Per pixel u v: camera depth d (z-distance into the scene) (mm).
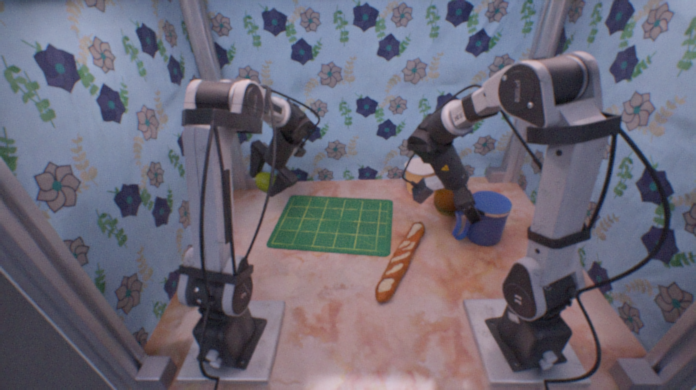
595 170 365
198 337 480
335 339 561
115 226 508
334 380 504
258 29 764
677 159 458
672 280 469
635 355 512
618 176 564
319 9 736
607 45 581
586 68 360
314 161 961
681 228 454
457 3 721
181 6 707
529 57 774
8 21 360
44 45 400
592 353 518
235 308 463
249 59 803
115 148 512
